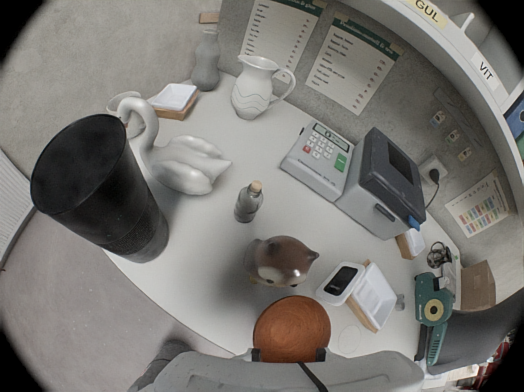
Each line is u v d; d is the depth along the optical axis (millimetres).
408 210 278
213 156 277
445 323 205
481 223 368
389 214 303
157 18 870
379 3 129
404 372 55
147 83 1330
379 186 285
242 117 450
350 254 340
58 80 515
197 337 819
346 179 382
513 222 227
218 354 794
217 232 293
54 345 363
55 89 531
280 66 484
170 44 1214
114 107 288
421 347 231
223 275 261
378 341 250
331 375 83
